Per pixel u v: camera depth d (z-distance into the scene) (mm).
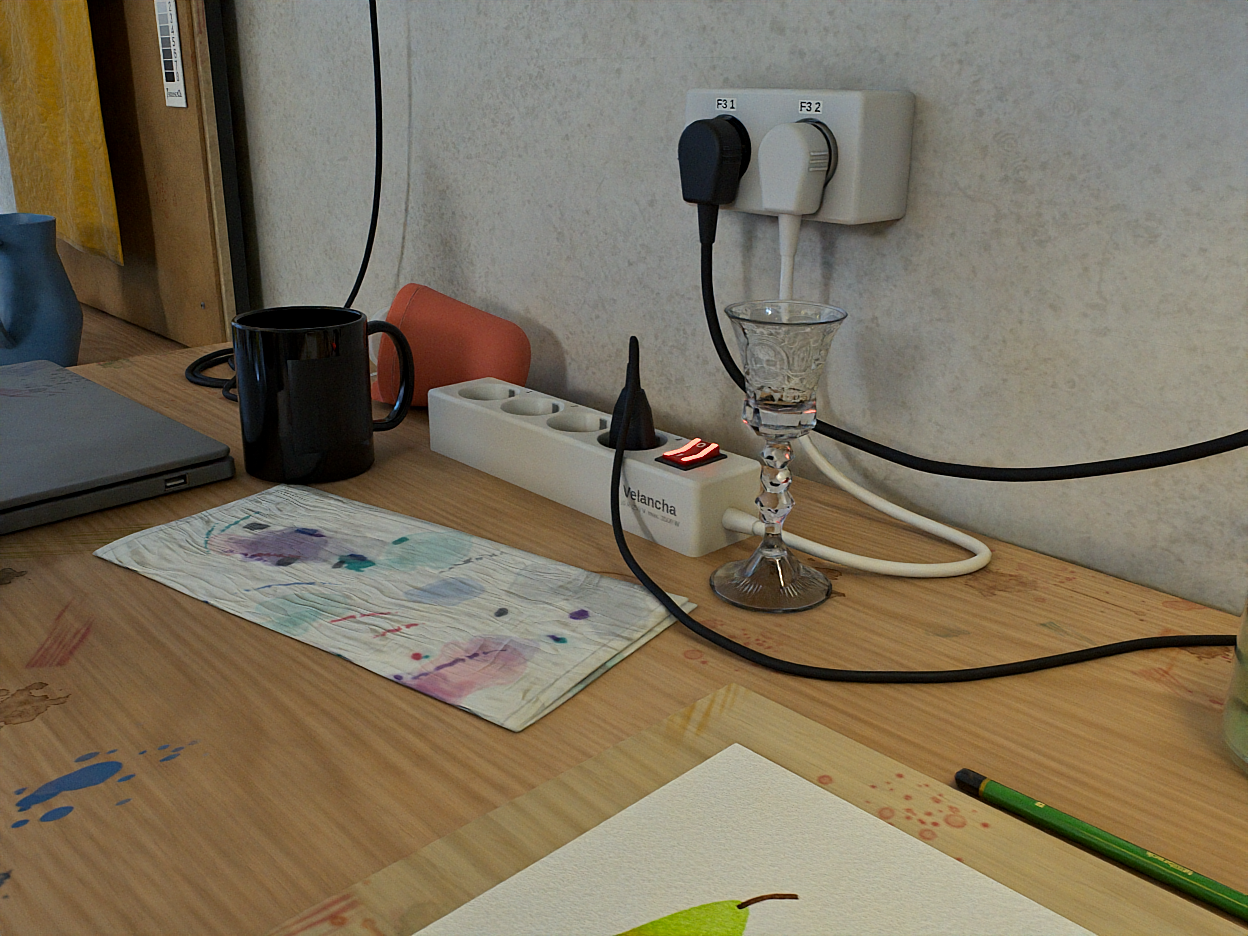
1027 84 572
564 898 335
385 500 671
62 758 416
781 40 676
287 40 1099
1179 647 505
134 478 665
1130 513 582
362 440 708
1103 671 484
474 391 761
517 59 856
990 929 324
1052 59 560
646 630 509
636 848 357
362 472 718
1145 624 526
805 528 635
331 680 472
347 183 1076
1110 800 397
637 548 607
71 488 632
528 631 509
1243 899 339
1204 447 499
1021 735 436
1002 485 634
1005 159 589
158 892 348
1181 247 535
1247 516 540
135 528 627
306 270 1174
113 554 587
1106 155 551
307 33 1069
